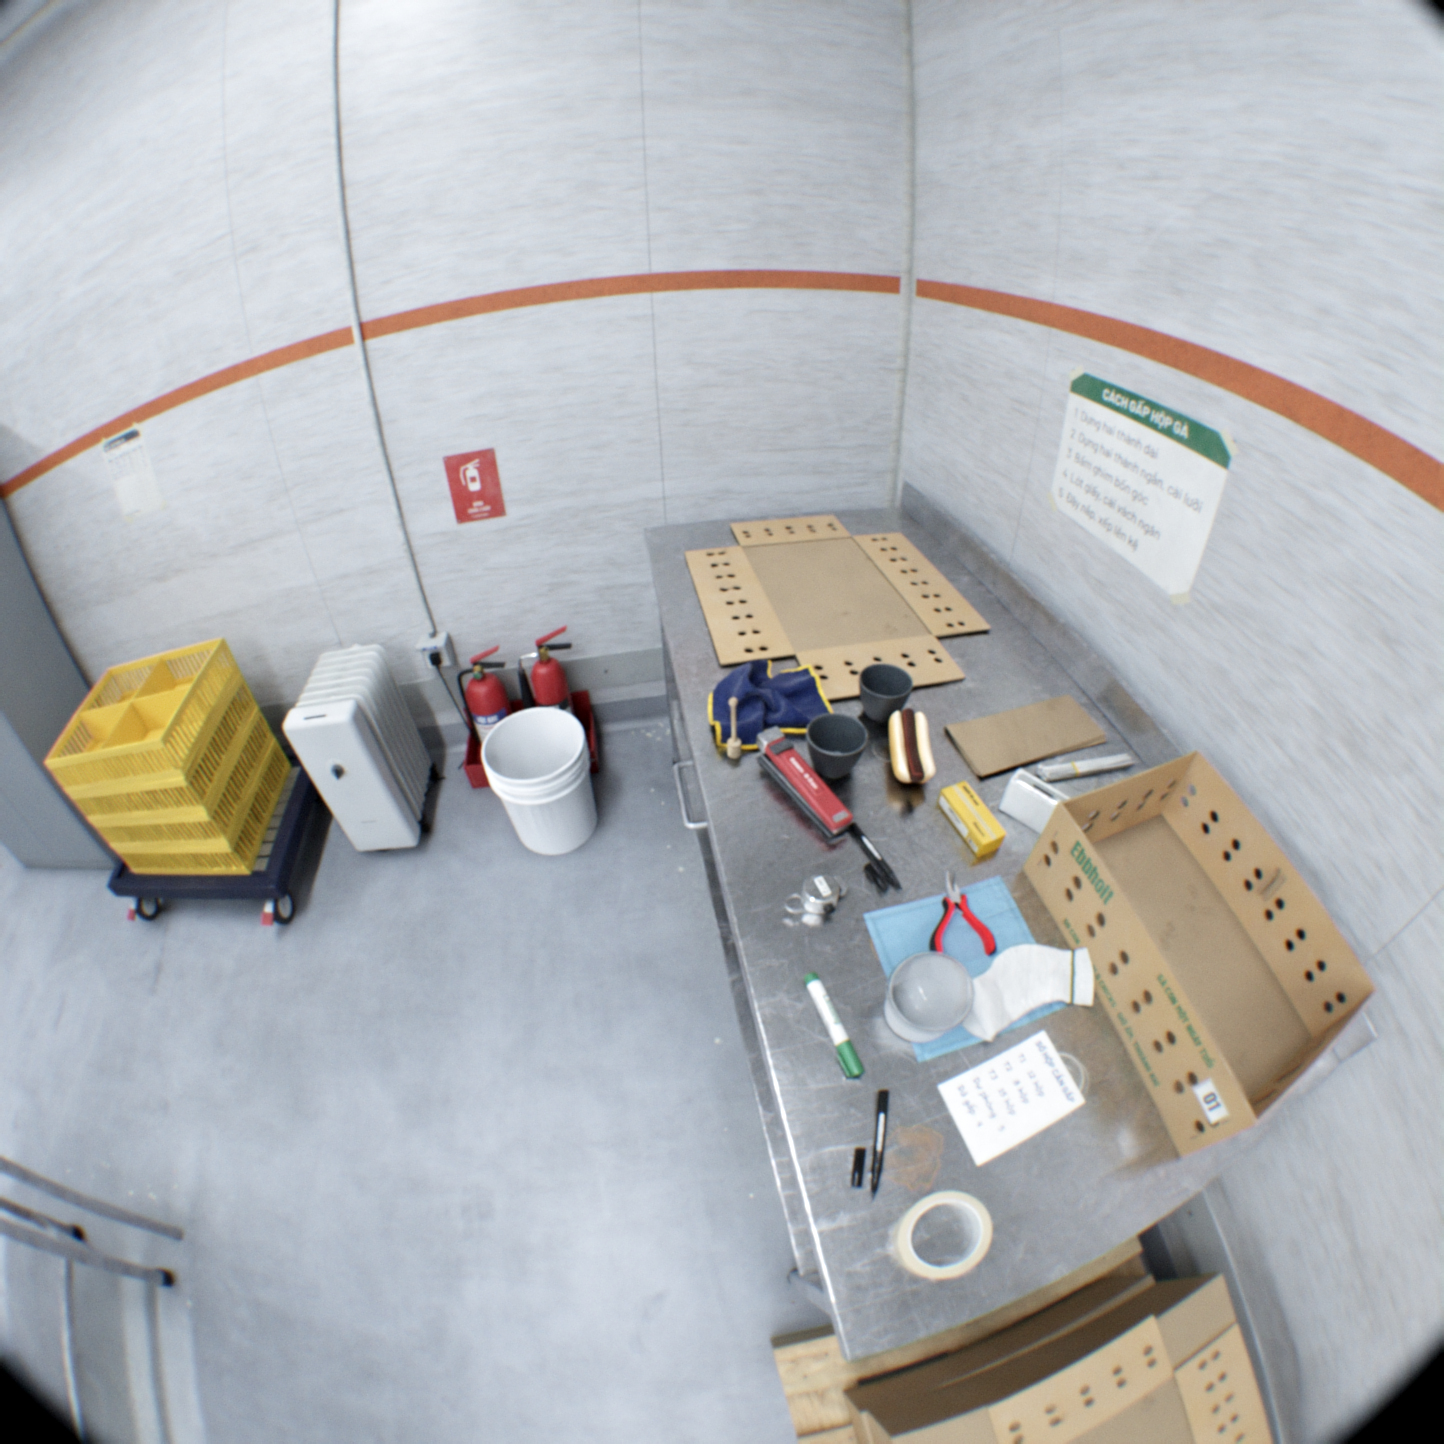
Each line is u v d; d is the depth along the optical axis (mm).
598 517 1778
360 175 1014
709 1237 958
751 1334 763
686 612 1273
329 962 1468
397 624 1847
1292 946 537
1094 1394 296
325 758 1467
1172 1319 356
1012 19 646
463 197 1134
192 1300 532
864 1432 419
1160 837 754
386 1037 1309
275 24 611
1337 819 531
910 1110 517
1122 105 556
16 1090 741
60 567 1329
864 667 1098
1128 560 949
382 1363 594
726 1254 924
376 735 1584
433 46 830
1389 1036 361
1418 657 391
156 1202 722
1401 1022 347
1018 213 951
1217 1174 363
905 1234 394
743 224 1320
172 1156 857
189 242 942
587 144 1114
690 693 1067
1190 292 629
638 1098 1235
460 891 1705
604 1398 622
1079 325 910
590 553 1845
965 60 850
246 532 1522
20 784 1243
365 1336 642
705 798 881
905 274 1454
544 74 961
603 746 2198
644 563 1902
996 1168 449
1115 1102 476
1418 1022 317
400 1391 542
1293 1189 426
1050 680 1065
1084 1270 679
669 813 1950
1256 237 461
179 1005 1245
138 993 1232
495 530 1734
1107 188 694
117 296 930
